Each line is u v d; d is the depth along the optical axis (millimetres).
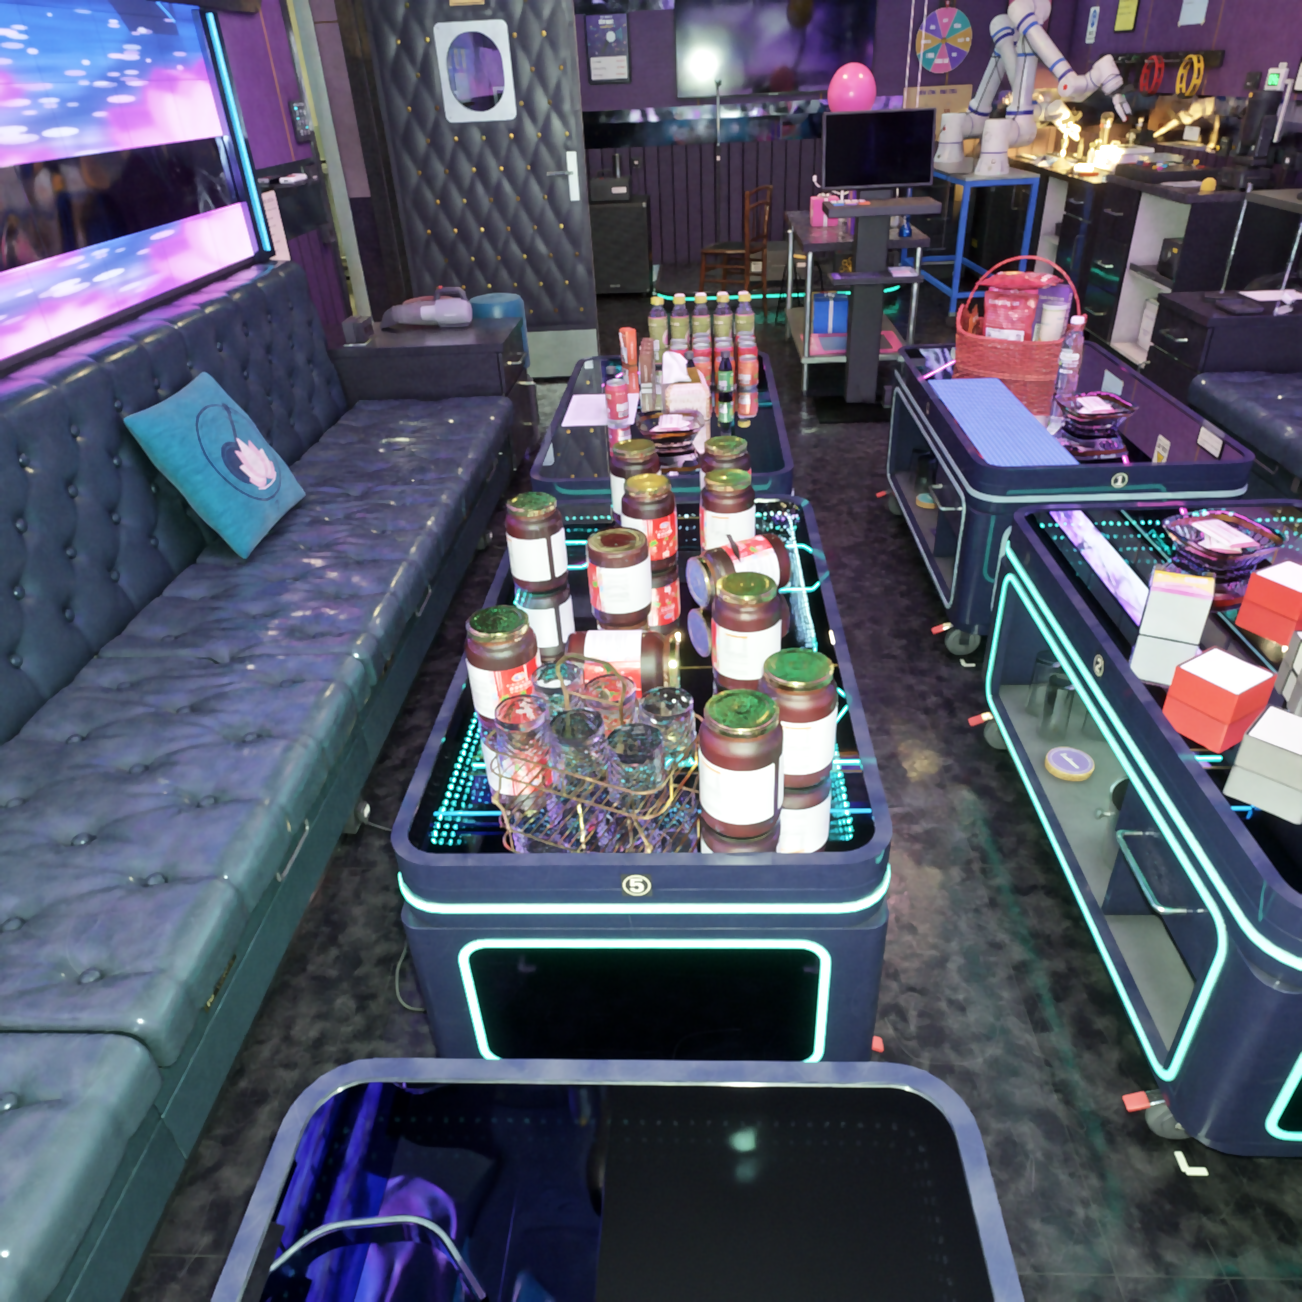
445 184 4782
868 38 6715
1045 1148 1473
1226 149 4737
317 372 3452
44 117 2290
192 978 1352
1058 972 1753
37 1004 1274
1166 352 3868
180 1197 1468
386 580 2315
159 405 2384
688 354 2841
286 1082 1630
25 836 1570
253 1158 1517
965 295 5851
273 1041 1702
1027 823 2095
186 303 2764
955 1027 1664
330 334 3787
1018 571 2011
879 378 5064
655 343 3182
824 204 4103
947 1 6599
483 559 3372
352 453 3137
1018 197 6310
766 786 1191
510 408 3594
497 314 3923
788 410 4666
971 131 6334
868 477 3872
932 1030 1661
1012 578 2051
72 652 2071
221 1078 1515
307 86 7746
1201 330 3457
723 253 6003
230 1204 1456
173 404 2408
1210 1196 1401
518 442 3841
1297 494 2950
